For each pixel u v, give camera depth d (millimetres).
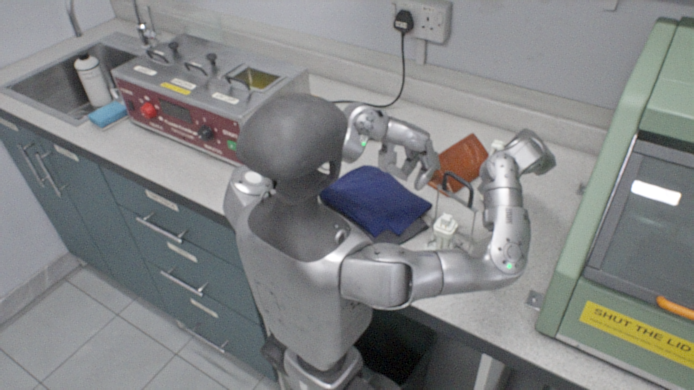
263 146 595
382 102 1436
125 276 1885
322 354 818
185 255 1433
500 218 751
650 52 794
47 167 1647
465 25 1227
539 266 978
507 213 752
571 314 791
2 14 1647
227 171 1235
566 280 756
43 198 1875
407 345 1642
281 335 892
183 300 1682
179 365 1828
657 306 689
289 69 1260
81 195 1626
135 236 1574
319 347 806
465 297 932
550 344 854
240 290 1371
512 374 1748
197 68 1222
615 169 725
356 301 764
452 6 1214
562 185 1146
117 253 1775
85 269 2185
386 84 1439
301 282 706
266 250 728
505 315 900
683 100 693
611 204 716
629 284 703
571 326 806
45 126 1418
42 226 2014
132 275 1830
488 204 778
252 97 1169
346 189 1108
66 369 1835
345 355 977
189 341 1900
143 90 1263
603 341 787
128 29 1883
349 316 767
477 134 1303
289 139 593
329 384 939
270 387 1751
